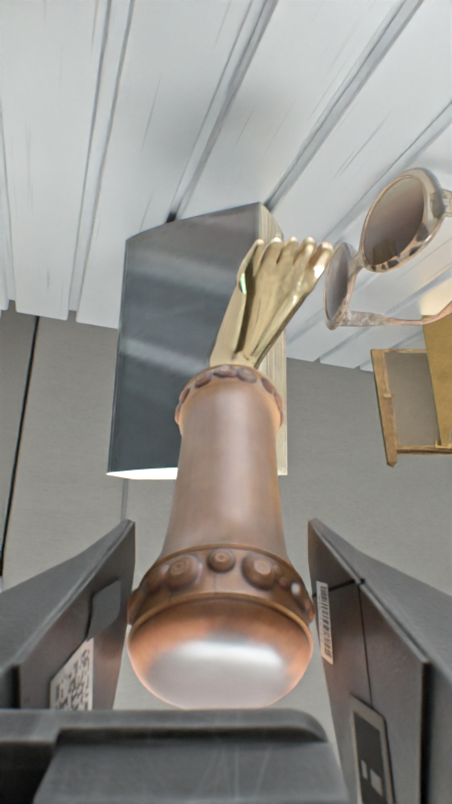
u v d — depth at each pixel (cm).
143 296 35.0
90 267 41.6
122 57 23.8
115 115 27.0
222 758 5.1
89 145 29.1
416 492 76.0
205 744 5.3
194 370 31.5
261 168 30.4
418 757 6.7
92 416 61.5
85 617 9.2
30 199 33.6
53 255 40.0
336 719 10.6
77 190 32.7
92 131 28.2
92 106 26.4
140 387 33.1
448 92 25.1
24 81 25.1
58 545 56.3
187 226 34.9
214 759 5.1
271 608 10.9
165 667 10.9
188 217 35.1
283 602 11.2
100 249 39.1
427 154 29.0
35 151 29.5
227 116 26.8
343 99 26.4
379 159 29.5
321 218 34.8
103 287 44.7
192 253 34.1
